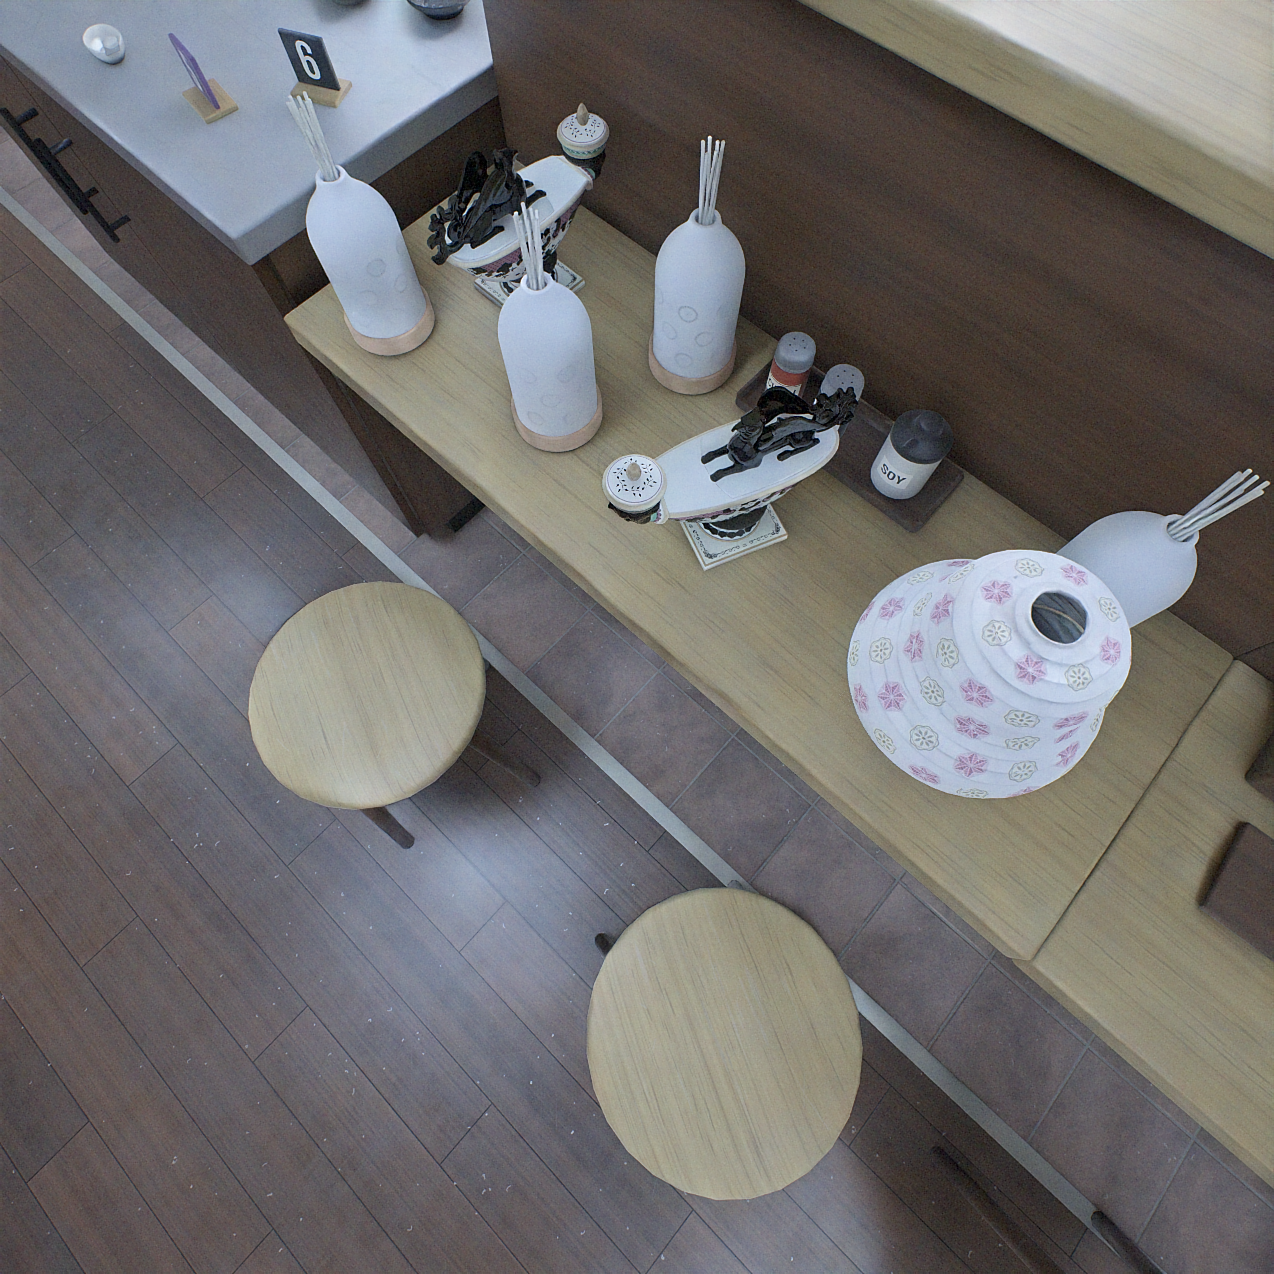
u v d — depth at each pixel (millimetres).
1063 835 659
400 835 1287
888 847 674
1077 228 542
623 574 751
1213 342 532
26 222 1925
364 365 846
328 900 1336
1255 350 517
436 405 826
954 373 715
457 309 874
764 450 650
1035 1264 912
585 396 746
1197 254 500
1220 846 655
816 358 836
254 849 1368
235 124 829
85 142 997
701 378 804
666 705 1462
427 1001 1277
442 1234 1161
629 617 739
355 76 857
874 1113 1216
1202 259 500
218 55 871
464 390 833
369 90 848
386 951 1306
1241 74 451
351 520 1609
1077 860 651
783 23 587
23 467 1664
